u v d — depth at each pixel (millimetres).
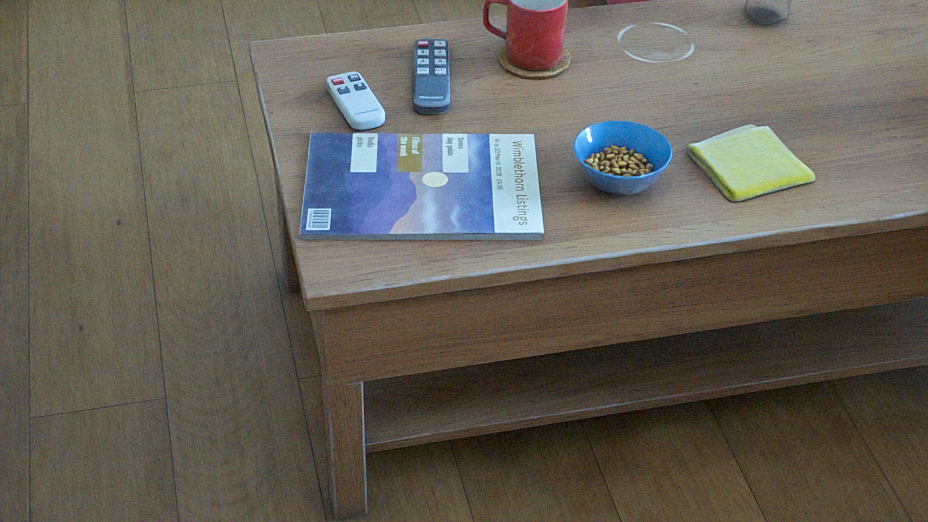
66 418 2032
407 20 2872
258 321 2192
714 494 1947
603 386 1949
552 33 1921
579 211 1733
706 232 1707
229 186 2448
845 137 1861
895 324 2055
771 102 1919
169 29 2829
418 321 1698
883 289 1848
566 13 1927
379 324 1687
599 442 2016
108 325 2179
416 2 2926
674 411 2064
